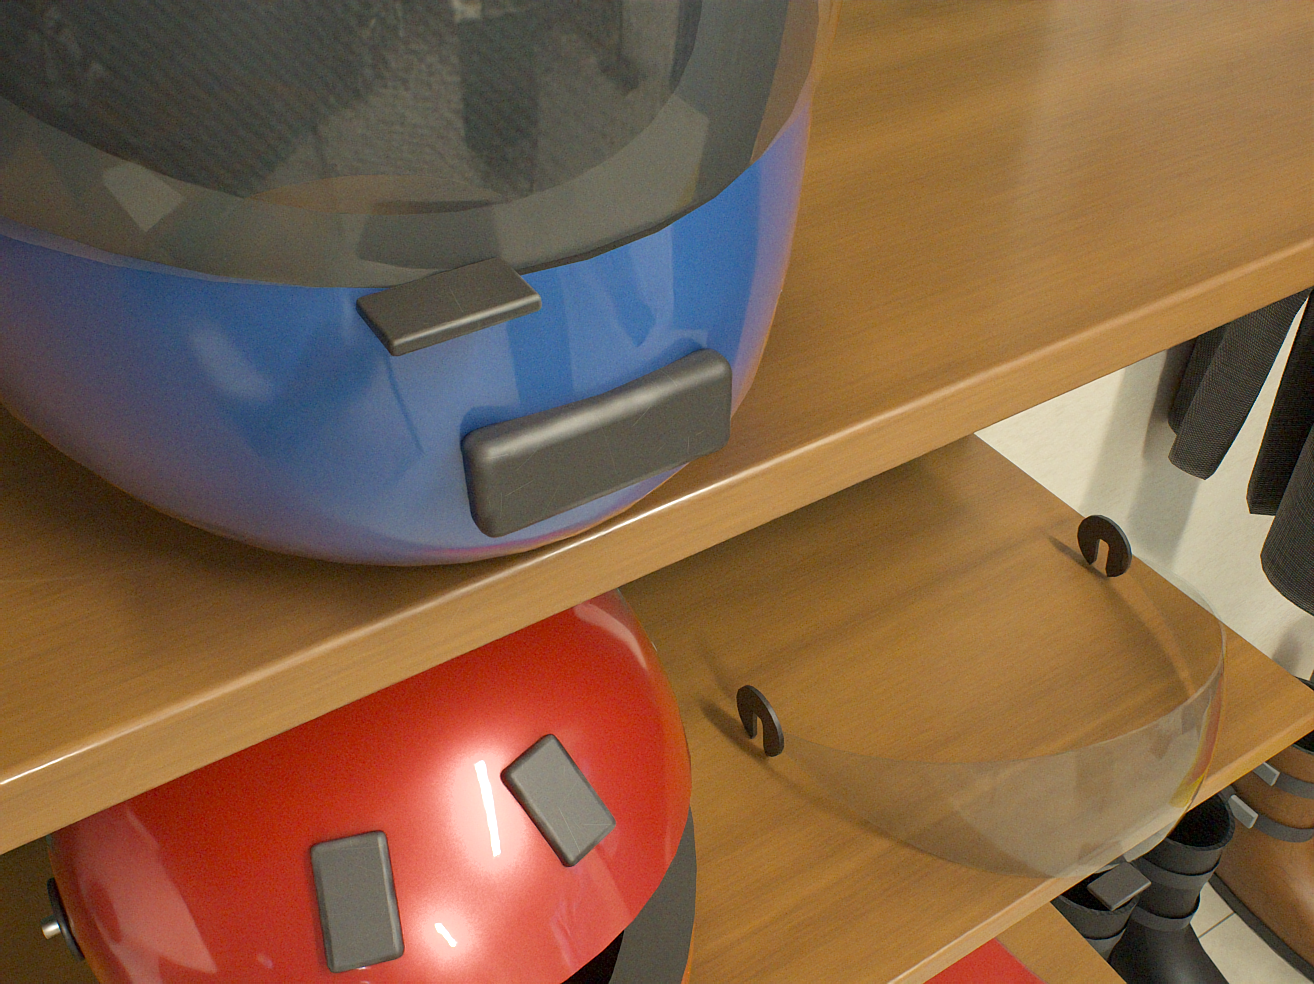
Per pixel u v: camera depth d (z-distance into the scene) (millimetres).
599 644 466
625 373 248
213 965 396
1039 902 633
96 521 303
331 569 289
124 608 281
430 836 400
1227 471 1230
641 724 460
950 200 425
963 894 622
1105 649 746
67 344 236
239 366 228
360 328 223
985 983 979
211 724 266
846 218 416
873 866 635
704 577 796
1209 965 1417
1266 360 918
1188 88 494
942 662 740
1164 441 1124
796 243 403
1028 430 991
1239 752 687
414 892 395
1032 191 429
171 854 403
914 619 767
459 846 401
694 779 677
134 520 303
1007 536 823
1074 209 419
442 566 290
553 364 237
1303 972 1505
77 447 271
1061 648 747
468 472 239
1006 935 1015
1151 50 525
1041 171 441
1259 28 543
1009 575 795
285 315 221
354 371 228
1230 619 1462
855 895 623
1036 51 525
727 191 248
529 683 434
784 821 656
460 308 208
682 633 760
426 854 398
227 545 296
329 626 276
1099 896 617
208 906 397
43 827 257
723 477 314
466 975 397
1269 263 395
